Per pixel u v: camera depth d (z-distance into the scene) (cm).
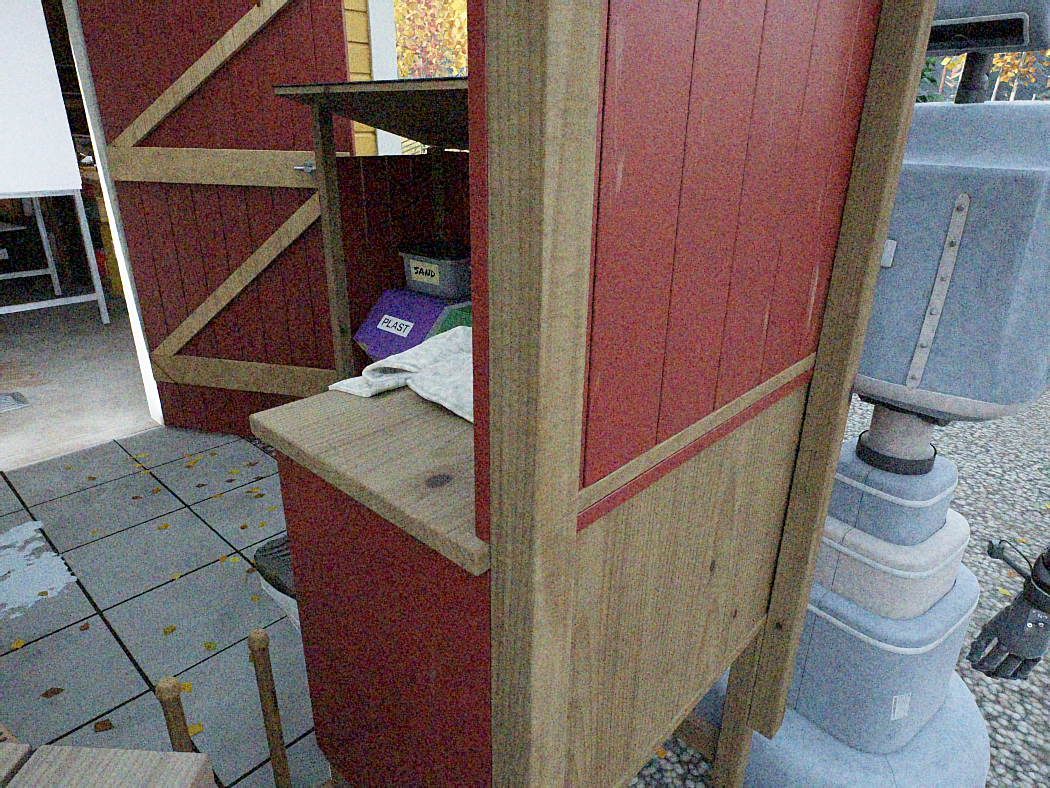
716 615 89.3
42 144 379.2
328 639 72.3
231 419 278.6
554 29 32.9
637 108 46.7
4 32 354.8
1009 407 96.5
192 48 225.0
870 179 79.6
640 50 45.3
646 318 55.1
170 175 241.6
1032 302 92.2
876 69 76.2
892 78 75.4
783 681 107.5
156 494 239.1
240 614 181.9
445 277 205.9
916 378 101.9
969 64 95.1
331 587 68.1
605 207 47.0
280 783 114.4
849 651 119.6
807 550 98.3
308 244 241.8
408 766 66.9
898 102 75.6
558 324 39.3
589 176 37.8
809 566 99.7
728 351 68.8
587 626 62.7
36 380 340.8
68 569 199.2
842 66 70.9
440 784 63.0
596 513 57.6
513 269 38.5
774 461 90.1
